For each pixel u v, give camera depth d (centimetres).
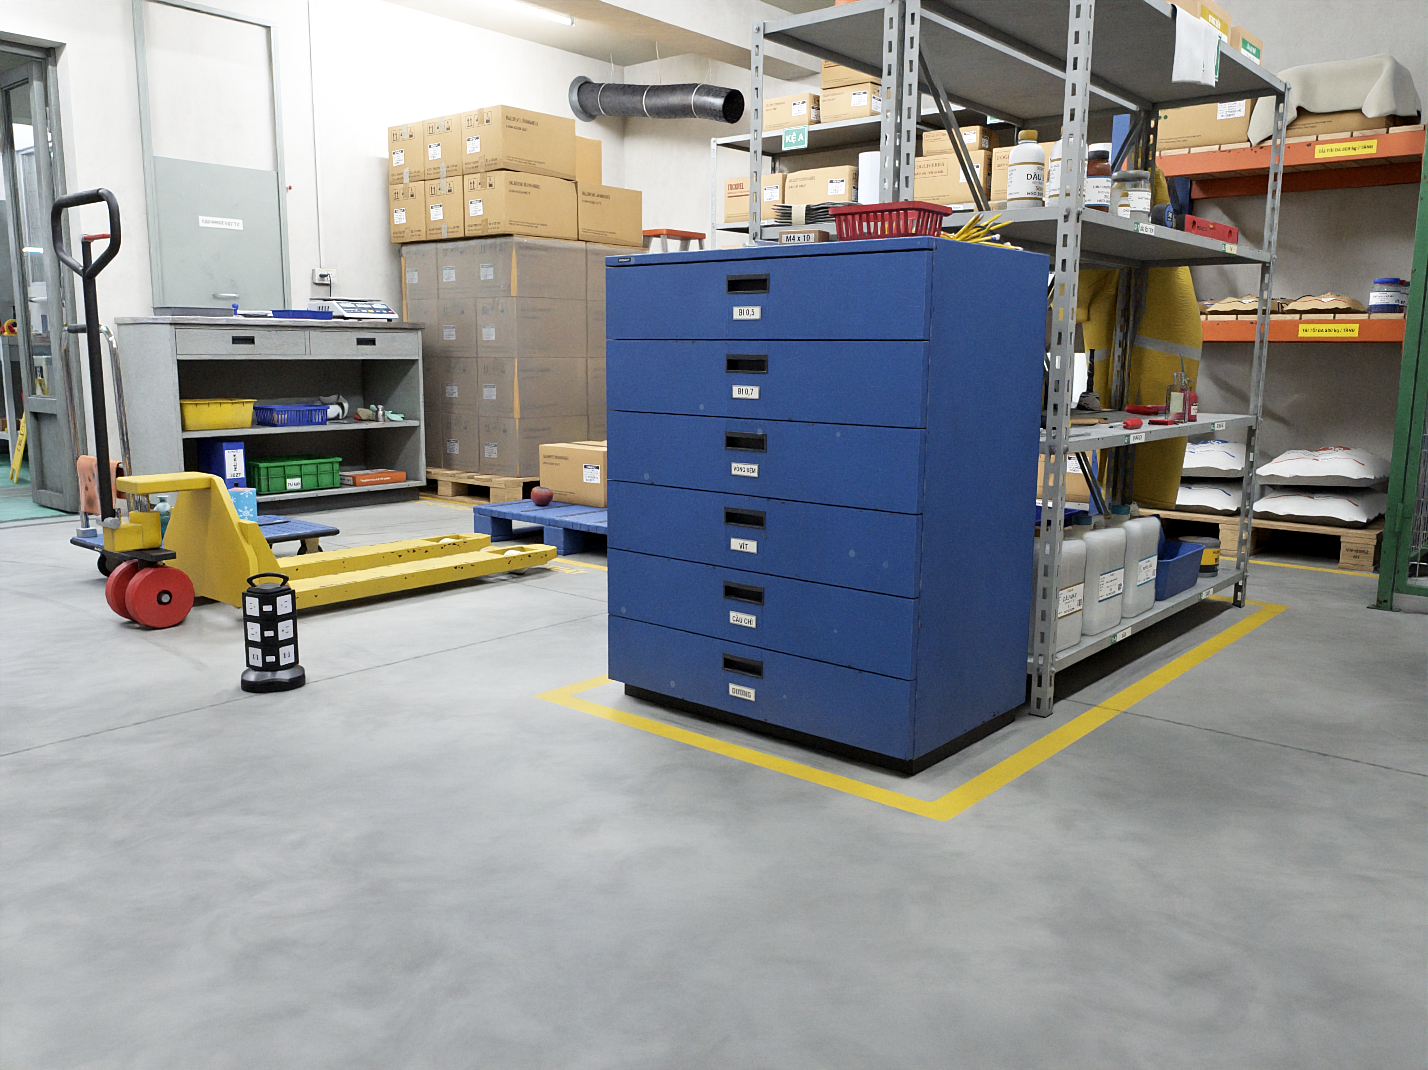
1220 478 482.8
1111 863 180.9
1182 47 266.4
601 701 261.2
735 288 228.0
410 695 264.4
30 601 356.8
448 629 326.3
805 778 215.5
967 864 180.0
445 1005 140.3
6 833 188.3
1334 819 198.7
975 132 535.4
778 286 218.9
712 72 698.8
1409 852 185.8
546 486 492.7
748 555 231.7
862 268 206.3
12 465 672.8
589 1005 140.6
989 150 544.3
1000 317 220.8
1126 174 270.7
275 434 584.4
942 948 154.7
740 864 179.3
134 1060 129.0
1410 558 383.9
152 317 494.5
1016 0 258.9
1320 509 440.8
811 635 223.7
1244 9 503.9
